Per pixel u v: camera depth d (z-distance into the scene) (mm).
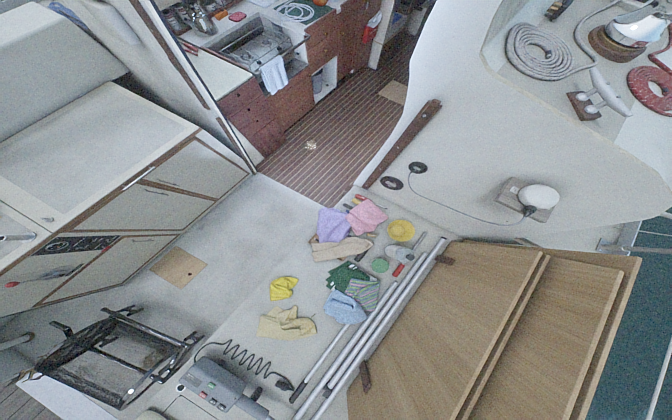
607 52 433
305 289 896
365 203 1002
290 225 1811
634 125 410
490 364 475
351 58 2017
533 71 390
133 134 1075
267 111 1510
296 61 1574
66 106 1103
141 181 1083
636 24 396
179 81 1011
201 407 756
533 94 386
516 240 799
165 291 1600
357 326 864
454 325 609
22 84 953
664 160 408
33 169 989
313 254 930
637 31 399
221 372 747
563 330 431
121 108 1118
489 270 656
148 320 1536
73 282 1197
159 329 1523
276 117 1737
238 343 822
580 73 419
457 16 323
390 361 714
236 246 1732
